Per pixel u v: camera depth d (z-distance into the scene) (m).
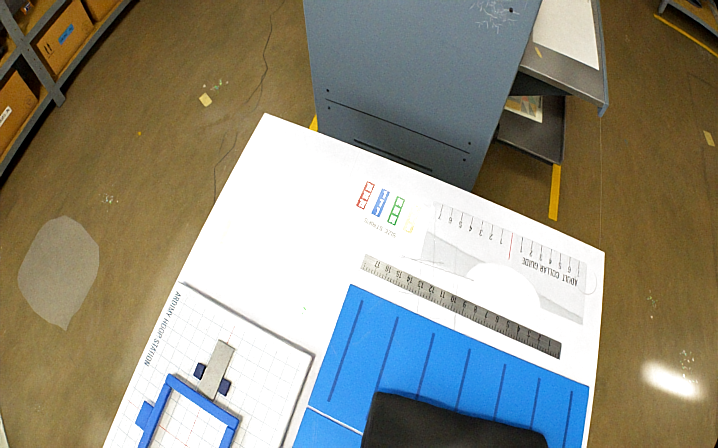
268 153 0.915
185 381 0.670
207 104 2.138
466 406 0.668
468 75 0.904
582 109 2.130
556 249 0.804
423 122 1.096
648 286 1.646
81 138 2.067
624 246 1.741
